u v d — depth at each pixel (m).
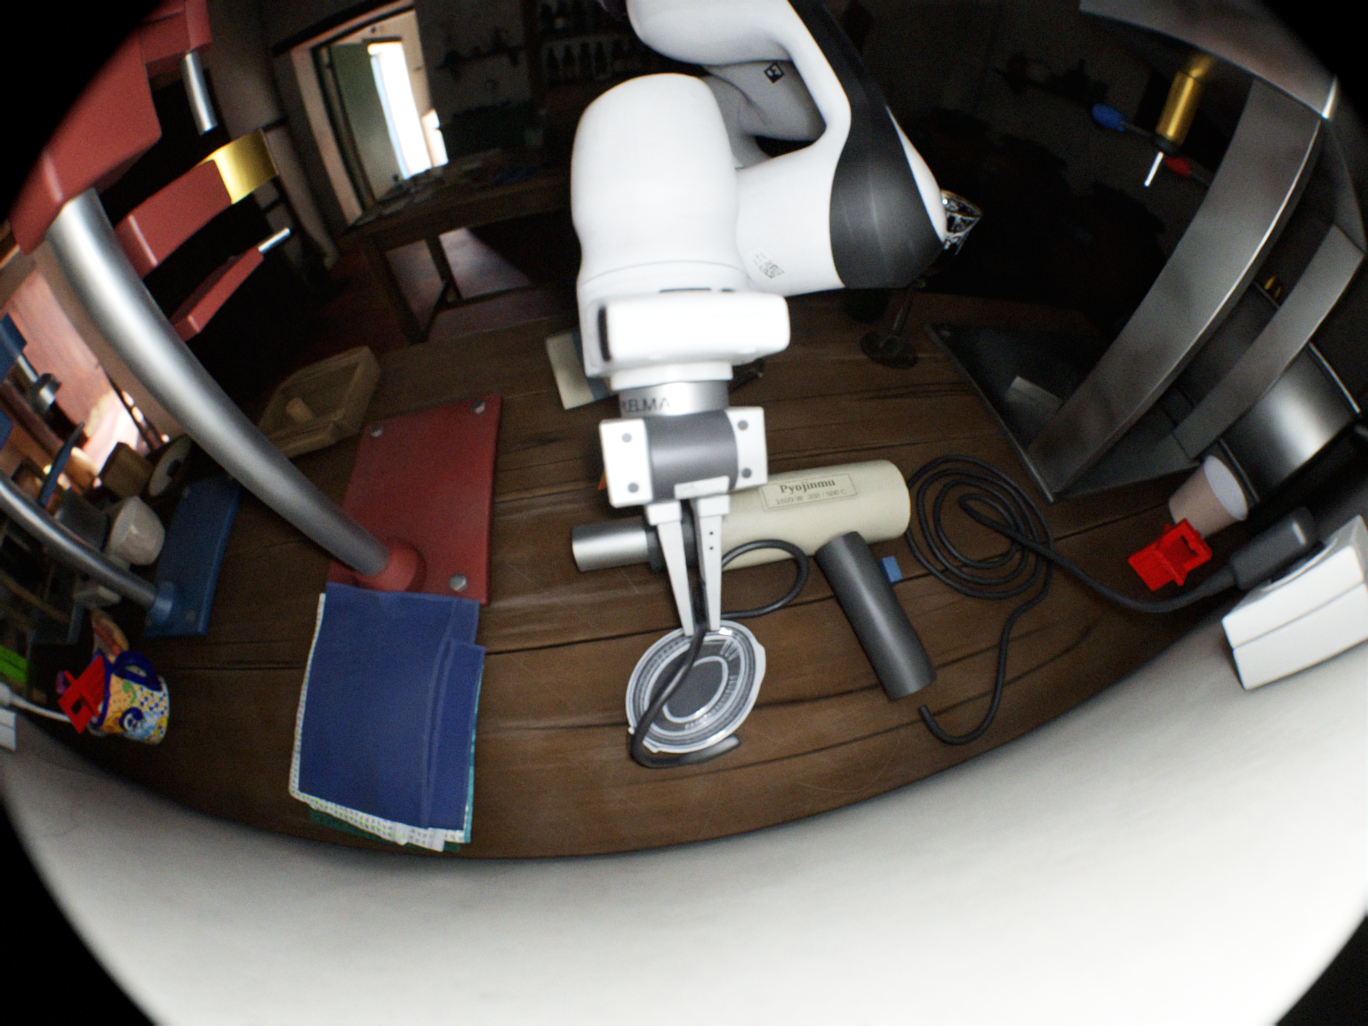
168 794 0.166
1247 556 0.115
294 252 1.971
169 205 0.060
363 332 1.911
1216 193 0.118
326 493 0.369
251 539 0.335
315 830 0.205
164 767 0.181
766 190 0.200
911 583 0.343
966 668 0.306
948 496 0.390
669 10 0.162
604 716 0.284
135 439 1.557
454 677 0.271
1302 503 0.820
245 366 1.532
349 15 0.860
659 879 0.181
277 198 1.484
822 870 0.154
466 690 0.272
